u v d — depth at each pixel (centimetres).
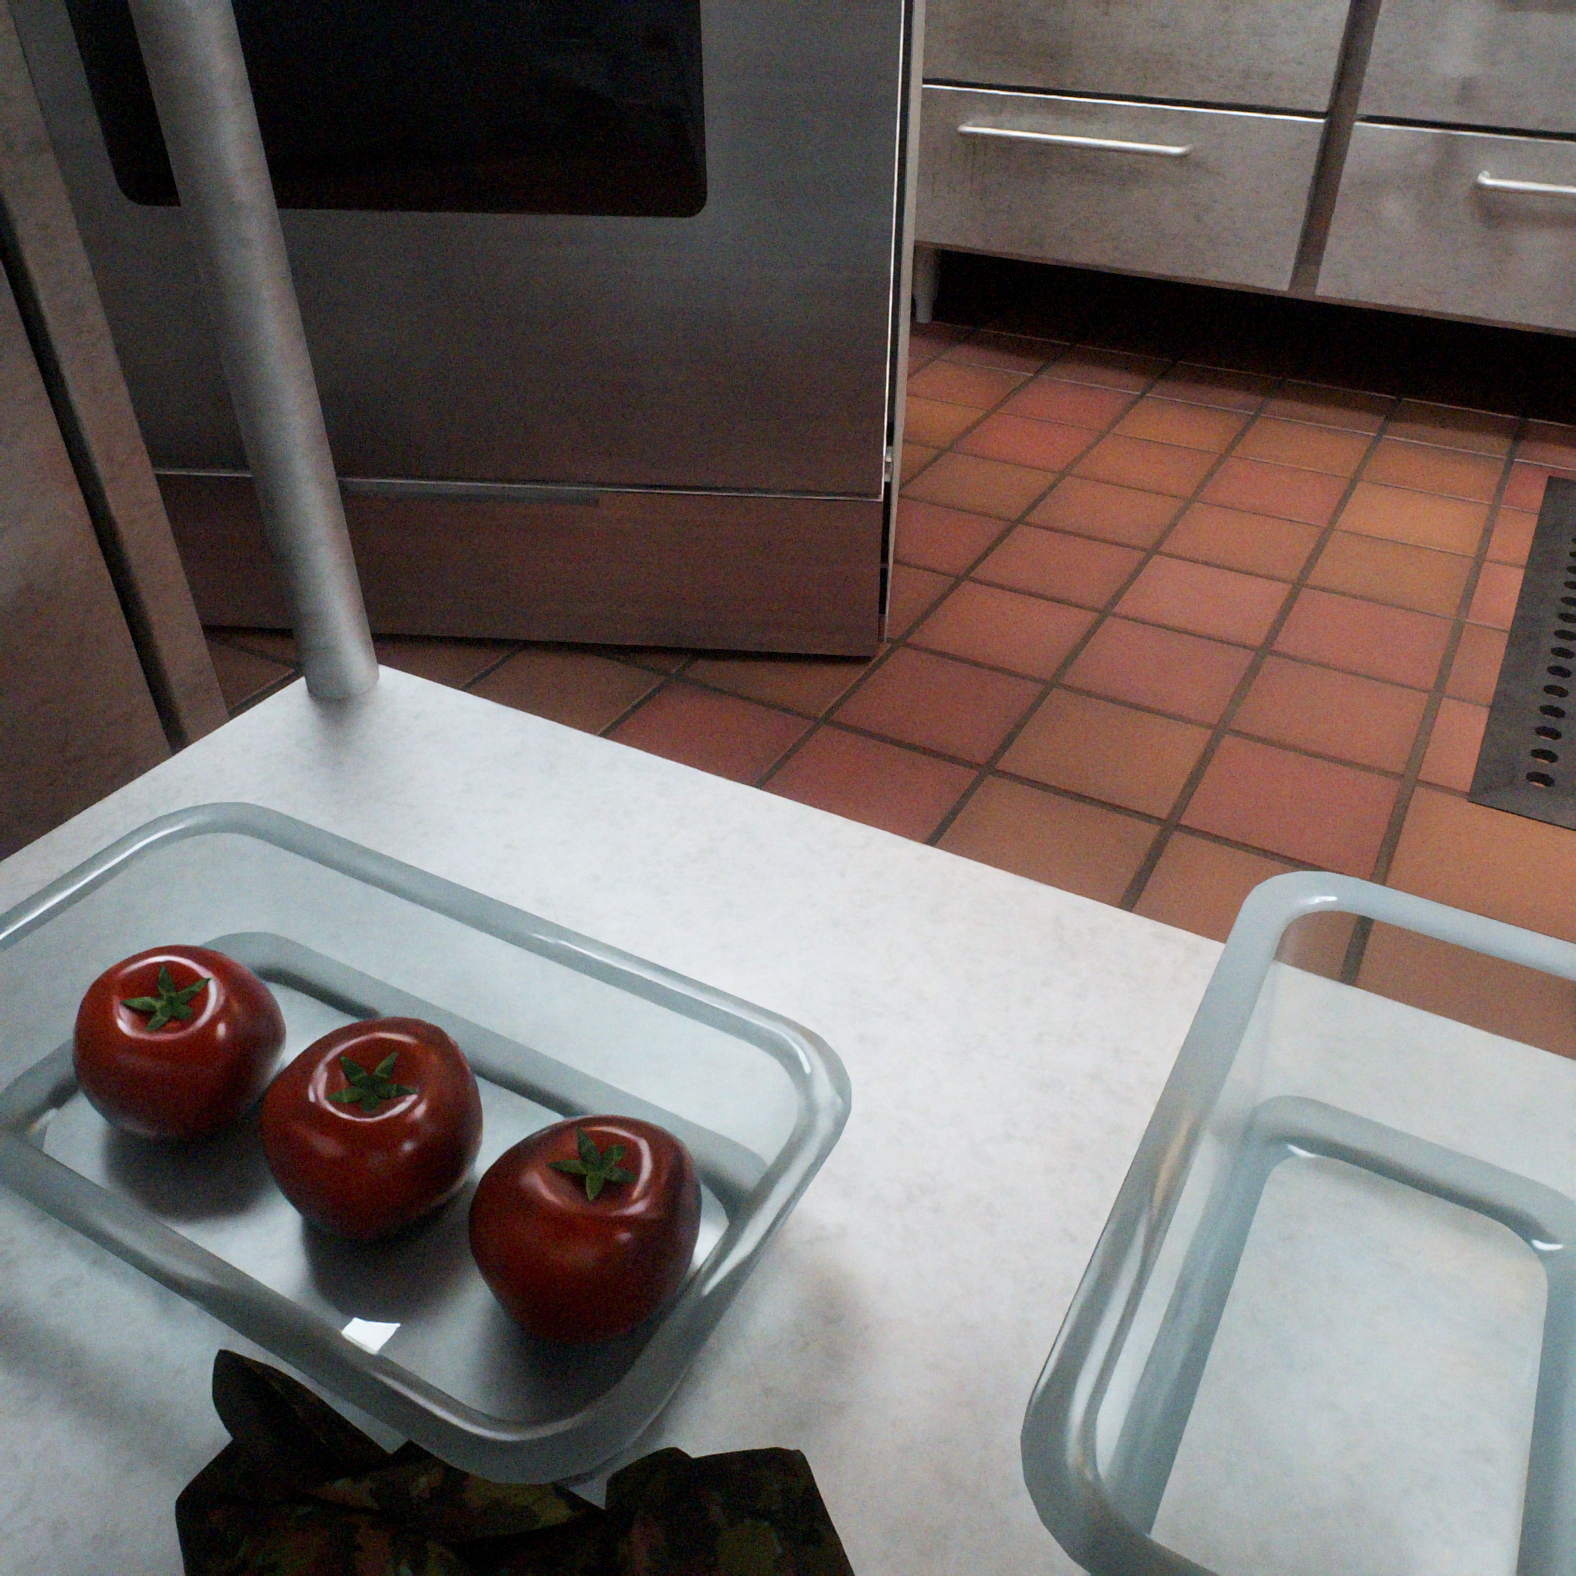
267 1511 35.5
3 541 73.1
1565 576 138.0
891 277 102.8
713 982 56.0
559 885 61.1
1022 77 173.0
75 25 96.2
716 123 96.0
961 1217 46.7
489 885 61.1
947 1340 42.9
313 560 68.9
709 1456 38.3
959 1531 38.2
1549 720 116.1
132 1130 47.2
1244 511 153.6
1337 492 157.4
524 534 120.1
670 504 117.0
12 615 74.9
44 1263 45.2
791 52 92.8
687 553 119.7
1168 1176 35.9
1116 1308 32.7
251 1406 38.9
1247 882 100.0
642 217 100.4
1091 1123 50.0
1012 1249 45.6
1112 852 102.9
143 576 82.0
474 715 72.5
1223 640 129.6
